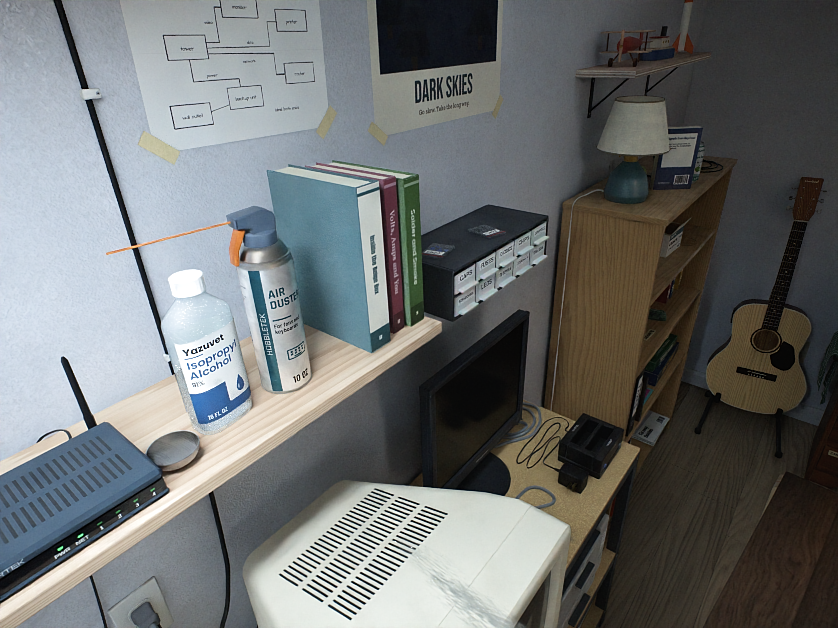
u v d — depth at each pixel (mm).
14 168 533
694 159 1566
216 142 690
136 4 575
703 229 2026
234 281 770
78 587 713
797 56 2018
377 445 1175
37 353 596
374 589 664
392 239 725
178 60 625
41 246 570
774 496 1636
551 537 701
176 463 542
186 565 847
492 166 1226
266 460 921
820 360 2375
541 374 1844
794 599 1349
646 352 1770
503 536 705
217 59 660
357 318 732
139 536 503
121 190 617
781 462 2289
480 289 1016
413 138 987
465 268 996
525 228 1098
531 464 1333
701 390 2745
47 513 472
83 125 569
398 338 777
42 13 516
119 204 613
